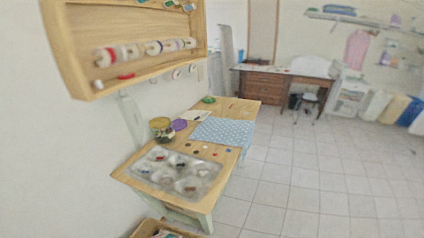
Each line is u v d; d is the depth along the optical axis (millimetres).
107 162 465
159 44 449
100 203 442
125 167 507
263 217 917
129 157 559
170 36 585
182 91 803
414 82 1520
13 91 201
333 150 1480
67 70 260
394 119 1742
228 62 2215
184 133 691
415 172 971
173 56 646
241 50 2169
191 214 736
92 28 305
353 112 2000
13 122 211
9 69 183
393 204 763
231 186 1195
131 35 421
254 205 1017
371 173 1115
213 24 2253
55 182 302
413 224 534
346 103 2232
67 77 276
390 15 1178
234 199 1079
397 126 1756
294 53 2124
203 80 995
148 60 524
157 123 570
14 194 200
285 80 1885
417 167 1019
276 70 1897
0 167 183
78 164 367
